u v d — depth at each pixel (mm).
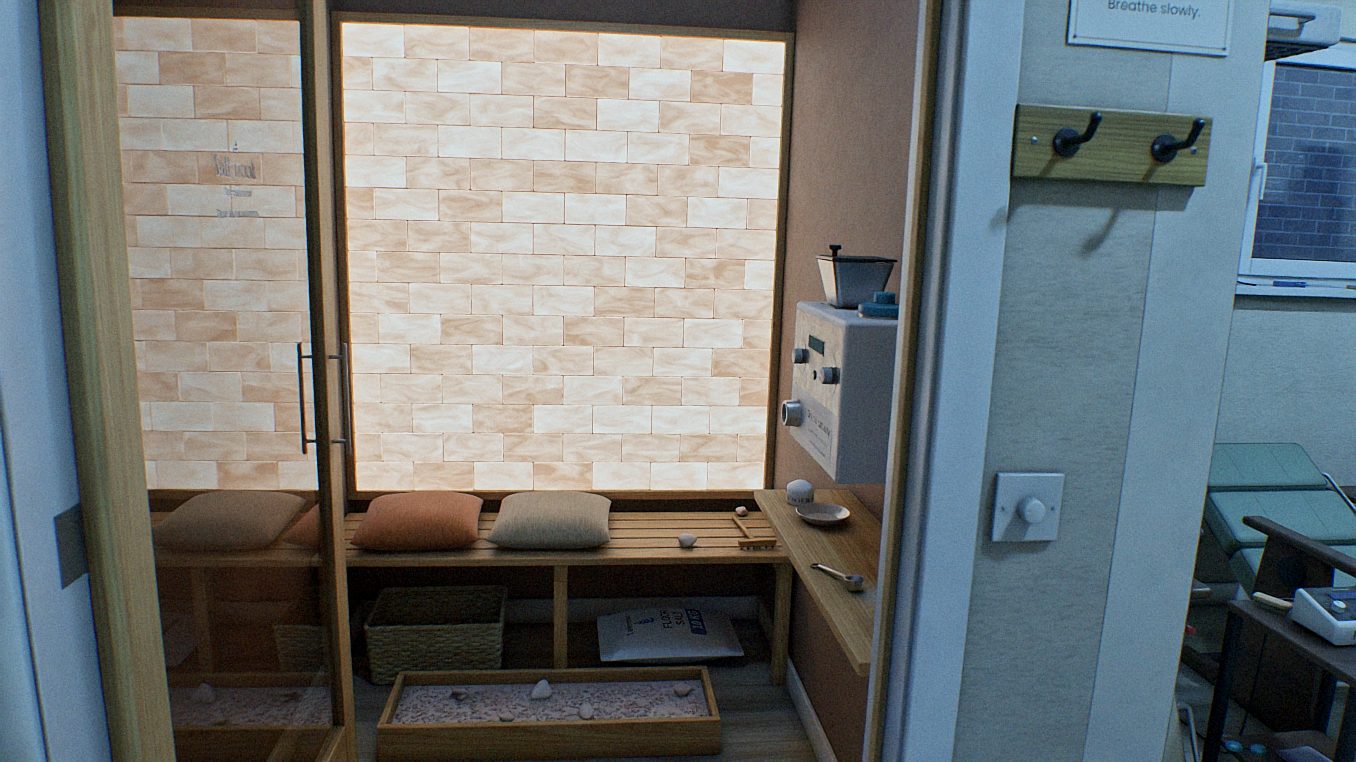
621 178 2824
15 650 945
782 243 2910
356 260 2785
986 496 1046
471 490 2968
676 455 3021
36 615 962
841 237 2267
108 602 1076
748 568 3206
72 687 1031
